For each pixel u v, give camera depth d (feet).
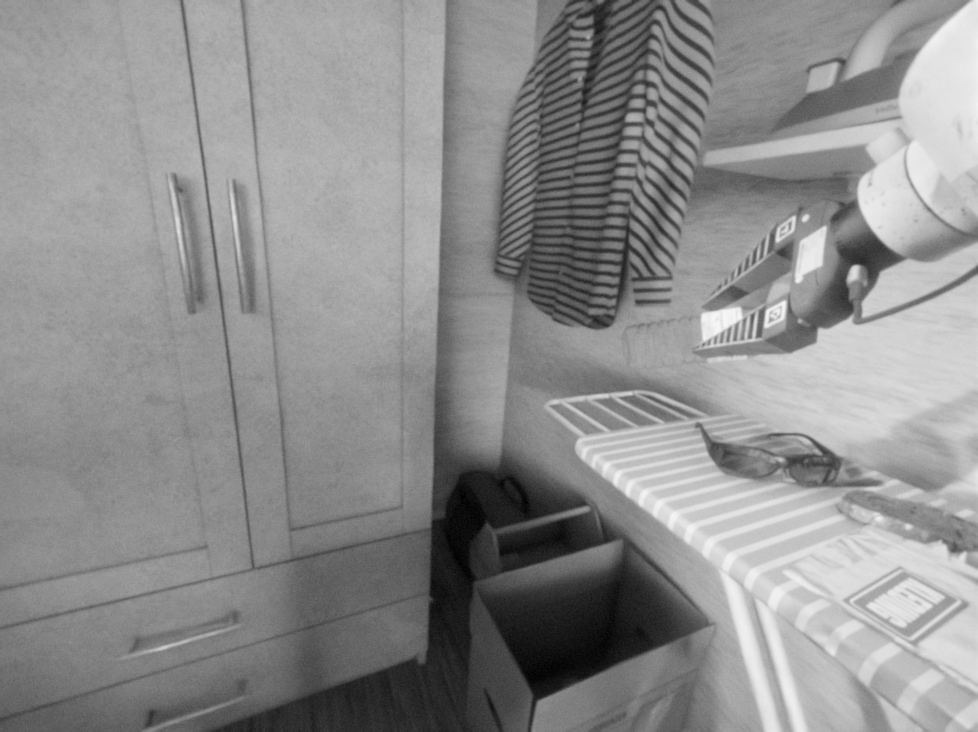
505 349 5.546
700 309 2.963
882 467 2.116
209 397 2.493
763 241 1.406
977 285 1.791
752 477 1.758
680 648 2.815
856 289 1.020
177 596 2.764
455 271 4.961
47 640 2.537
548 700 2.380
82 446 2.341
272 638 3.142
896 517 1.502
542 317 4.792
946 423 1.902
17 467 2.256
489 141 4.679
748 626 1.830
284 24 2.155
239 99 2.150
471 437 5.741
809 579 1.248
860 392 2.173
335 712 3.497
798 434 2.014
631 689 2.742
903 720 2.124
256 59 2.151
